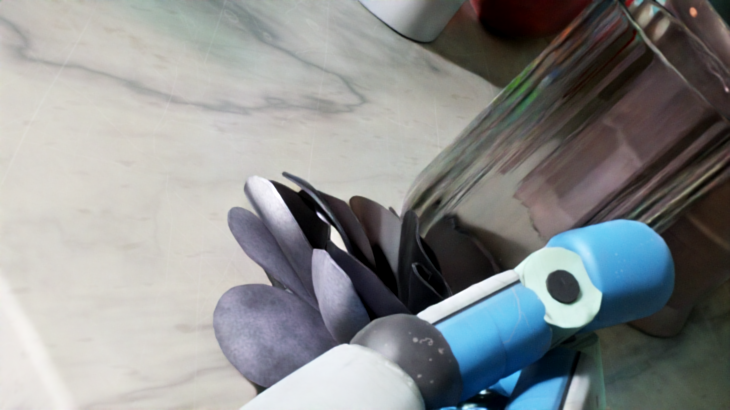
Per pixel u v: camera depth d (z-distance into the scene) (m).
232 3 0.394
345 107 0.399
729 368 0.480
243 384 0.261
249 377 0.252
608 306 0.184
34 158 0.265
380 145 0.397
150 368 0.244
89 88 0.300
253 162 0.331
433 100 0.460
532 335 0.177
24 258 0.241
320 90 0.395
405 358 0.166
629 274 0.185
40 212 0.254
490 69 0.535
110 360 0.237
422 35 0.490
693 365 0.455
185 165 0.306
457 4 0.488
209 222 0.296
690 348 0.465
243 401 0.257
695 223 0.415
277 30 0.404
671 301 0.438
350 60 0.430
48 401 0.224
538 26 0.559
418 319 0.172
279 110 0.364
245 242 0.268
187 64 0.344
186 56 0.347
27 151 0.265
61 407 0.222
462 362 0.170
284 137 0.354
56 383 0.224
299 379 0.161
